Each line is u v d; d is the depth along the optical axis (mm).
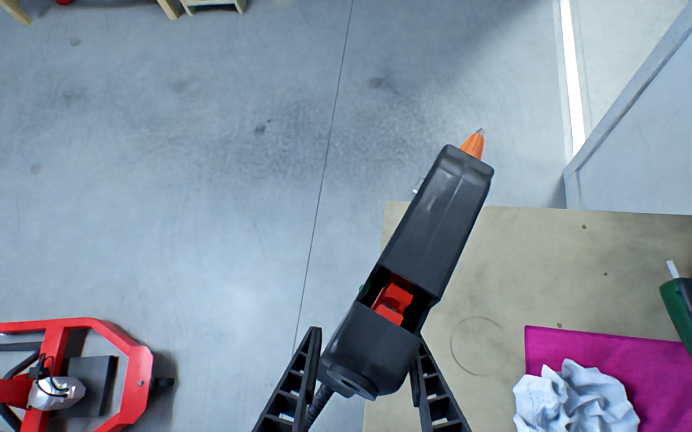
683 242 494
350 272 1332
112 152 1694
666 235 500
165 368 1299
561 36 1578
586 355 461
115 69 1892
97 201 1605
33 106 1878
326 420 1168
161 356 1317
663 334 458
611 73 1478
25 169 1730
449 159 174
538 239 522
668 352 449
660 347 453
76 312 1426
